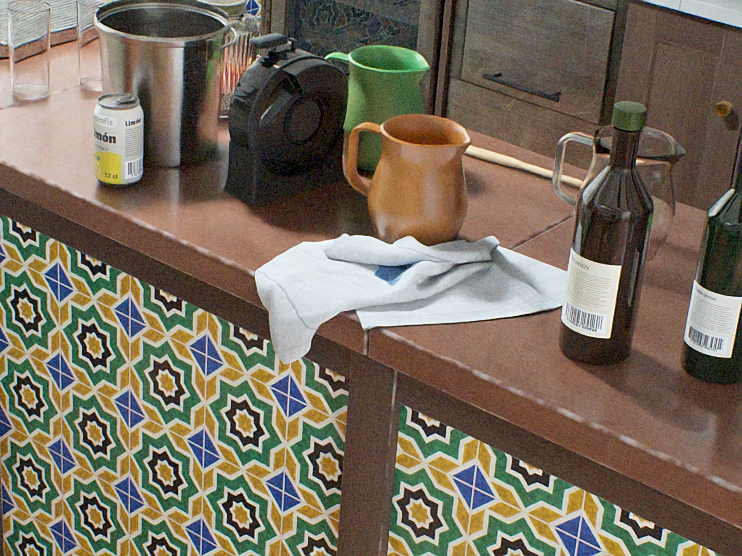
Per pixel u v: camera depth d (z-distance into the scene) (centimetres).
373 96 219.5
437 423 190.8
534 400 172.0
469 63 366.6
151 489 230.9
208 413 217.4
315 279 191.8
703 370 176.6
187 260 200.8
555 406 170.7
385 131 197.3
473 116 371.1
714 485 160.5
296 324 188.3
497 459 186.4
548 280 197.1
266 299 192.2
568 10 345.4
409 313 186.7
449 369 178.4
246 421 212.9
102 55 217.4
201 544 227.5
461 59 368.3
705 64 326.4
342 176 220.6
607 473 175.2
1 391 247.6
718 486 160.2
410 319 185.4
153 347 220.5
